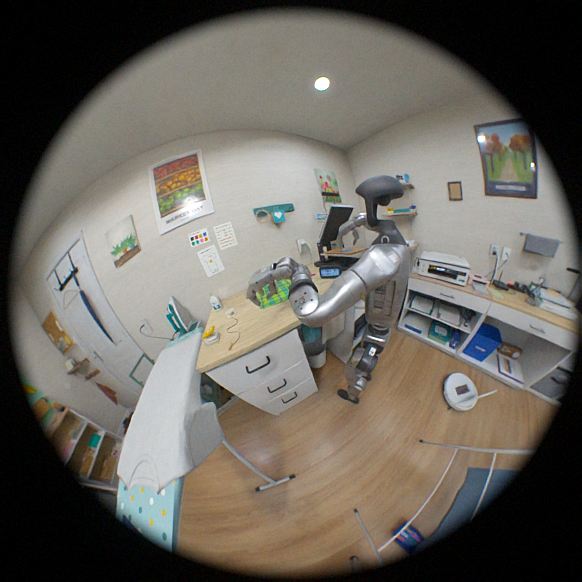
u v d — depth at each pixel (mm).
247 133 463
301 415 674
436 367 545
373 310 328
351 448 358
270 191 780
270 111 306
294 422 628
